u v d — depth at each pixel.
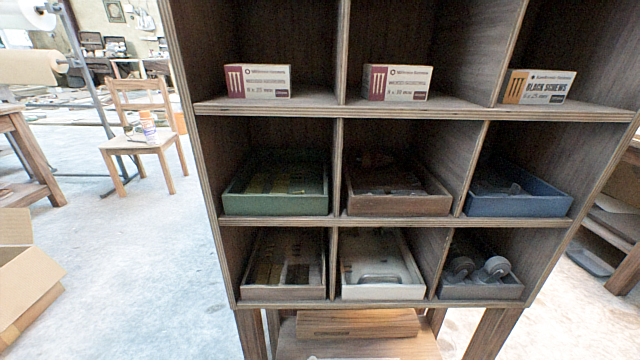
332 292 0.520
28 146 1.715
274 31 0.521
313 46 0.535
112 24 7.262
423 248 0.563
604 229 1.480
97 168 2.571
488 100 0.350
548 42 0.490
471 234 0.703
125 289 1.297
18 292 1.042
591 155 0.411
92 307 1.204
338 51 0.349
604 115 0.354
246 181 0.526
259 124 0.610
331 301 0.533
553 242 0.476
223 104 0.335
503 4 0.323
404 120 0.613
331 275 0.497
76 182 2.298
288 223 0.428
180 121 3.525
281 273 0.589
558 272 1.466
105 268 1.417
